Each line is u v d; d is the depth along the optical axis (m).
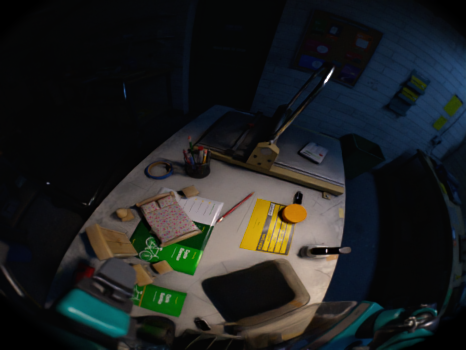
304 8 0.525
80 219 0.923
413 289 0.466
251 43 1.116
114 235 0.295
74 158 1.026
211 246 0.392
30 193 0.713
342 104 1.286
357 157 1.389
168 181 0.519
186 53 1.280
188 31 1.000
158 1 0.545
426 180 1.336
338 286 0.816
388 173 1.596
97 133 1.280
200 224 0.435
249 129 0.690
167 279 0.297
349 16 0.448
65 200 0.764
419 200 1.238
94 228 0.238
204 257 0.366
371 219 1.348
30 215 0.712
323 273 0.351
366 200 1.529
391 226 1.292
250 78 1.516
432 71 0.471
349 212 1.390
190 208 0.466
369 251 1.070
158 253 0.348
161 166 0.557
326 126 1.586
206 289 0.294
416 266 0.522
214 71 1.538
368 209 1.440
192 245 0.385
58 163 1.225
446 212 0.553
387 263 0.944
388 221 1.341
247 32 0.999
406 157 1.410
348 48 0.755
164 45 1.158
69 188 0.836
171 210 0.418
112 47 1.174
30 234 0.583
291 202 0.532
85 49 0.992
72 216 0.913
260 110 1.704
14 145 0.956
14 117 1.687
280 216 0.488
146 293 0.232
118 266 0.108
